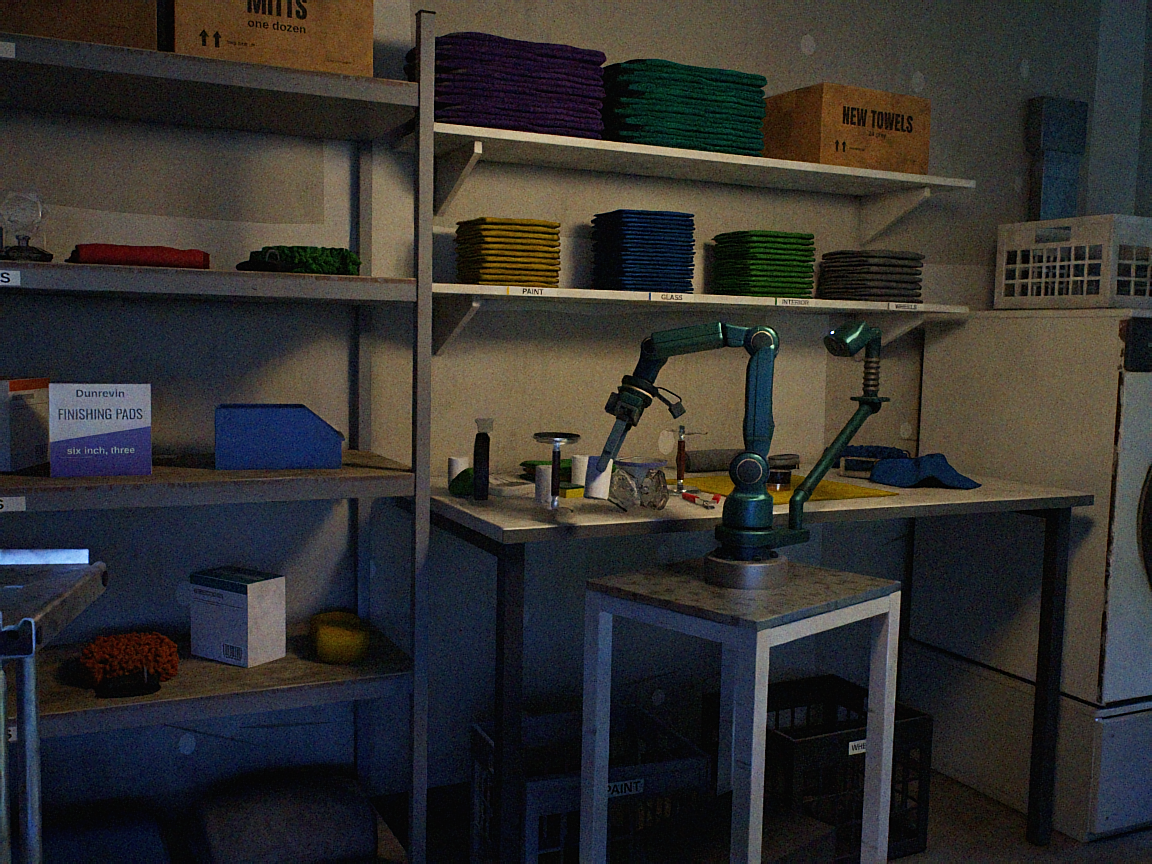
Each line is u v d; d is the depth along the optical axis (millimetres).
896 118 2820
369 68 2129
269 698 2093
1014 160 3387
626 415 2002
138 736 2438
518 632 2056
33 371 2281
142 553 2406
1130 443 2652
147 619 2423
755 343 1933
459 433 2695
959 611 3114
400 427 2629
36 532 2312
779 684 2868
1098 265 3585
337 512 2583
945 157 3269
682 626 1830
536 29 2683
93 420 2012
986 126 3326
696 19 2869
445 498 2320
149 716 2002
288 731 2581
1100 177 3552
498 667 2070
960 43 3254
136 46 1921
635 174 2825
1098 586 2703
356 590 2597
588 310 2813
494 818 2104
